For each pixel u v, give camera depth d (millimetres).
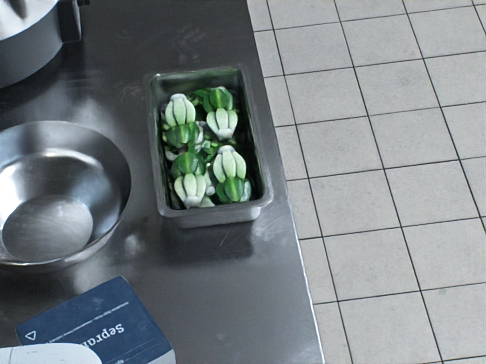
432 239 2893
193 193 1782
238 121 1905
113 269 1749
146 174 1877
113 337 1537
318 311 2757
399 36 3405
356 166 3066
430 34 3406
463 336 2698
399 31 3420
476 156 3076
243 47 2075
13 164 1848
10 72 1971
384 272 2829
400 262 2848
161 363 1527
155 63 2055
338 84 3278
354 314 2749
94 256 1767
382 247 2881
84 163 1848
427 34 3407
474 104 3206
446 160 3071
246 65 2043
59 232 1800
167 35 2104
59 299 1715
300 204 2984
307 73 3314
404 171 3048
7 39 1919
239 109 1938
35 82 2031
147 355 1517
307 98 3245
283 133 3157
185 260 1756
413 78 3284
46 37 1988
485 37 3388
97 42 2097
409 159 3077
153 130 1852
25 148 1847
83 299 1580
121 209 1775
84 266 1755
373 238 2901
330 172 3055
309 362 1627
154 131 1850
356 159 3083
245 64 2045
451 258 2851
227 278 1730
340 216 2952
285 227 1793
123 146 1921
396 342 2692
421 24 3437
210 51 2071
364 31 3426
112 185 1815
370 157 3086
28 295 1722
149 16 2141
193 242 1779
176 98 1926
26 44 1953
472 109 3193
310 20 3467
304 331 1662
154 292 1717
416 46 3373
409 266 2839
